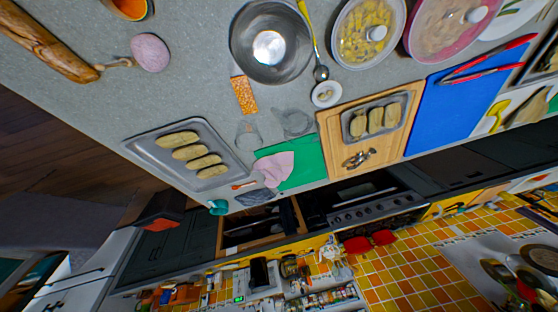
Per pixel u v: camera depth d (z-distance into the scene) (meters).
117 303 1.622
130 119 0.419
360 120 0.508
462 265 1.498
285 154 0.598
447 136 0.713
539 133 1.676
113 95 0.374
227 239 1.882
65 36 0.295
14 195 1.191
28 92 0.341
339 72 0.436
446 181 1.545
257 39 0.347
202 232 1.851
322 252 1.644
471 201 1.558
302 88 0.448
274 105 0.468
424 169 1.707
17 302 2.047
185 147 0.488
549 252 1.213
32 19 0.266
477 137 0.786
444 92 0.537
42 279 1.997
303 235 1.495
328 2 0.331
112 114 0.403
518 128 1.790
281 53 0.374
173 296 1.581
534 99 0.656
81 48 0.310
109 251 1.904
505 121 0.730
